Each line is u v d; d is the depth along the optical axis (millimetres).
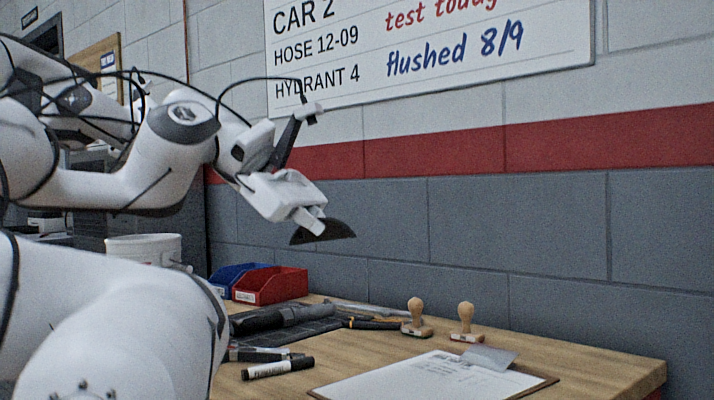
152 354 340
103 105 1130
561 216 1083
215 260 2015
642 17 966
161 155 788
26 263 424
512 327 1169
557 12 1066
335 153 1534
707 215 910
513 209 1155
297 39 1621
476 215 1219
